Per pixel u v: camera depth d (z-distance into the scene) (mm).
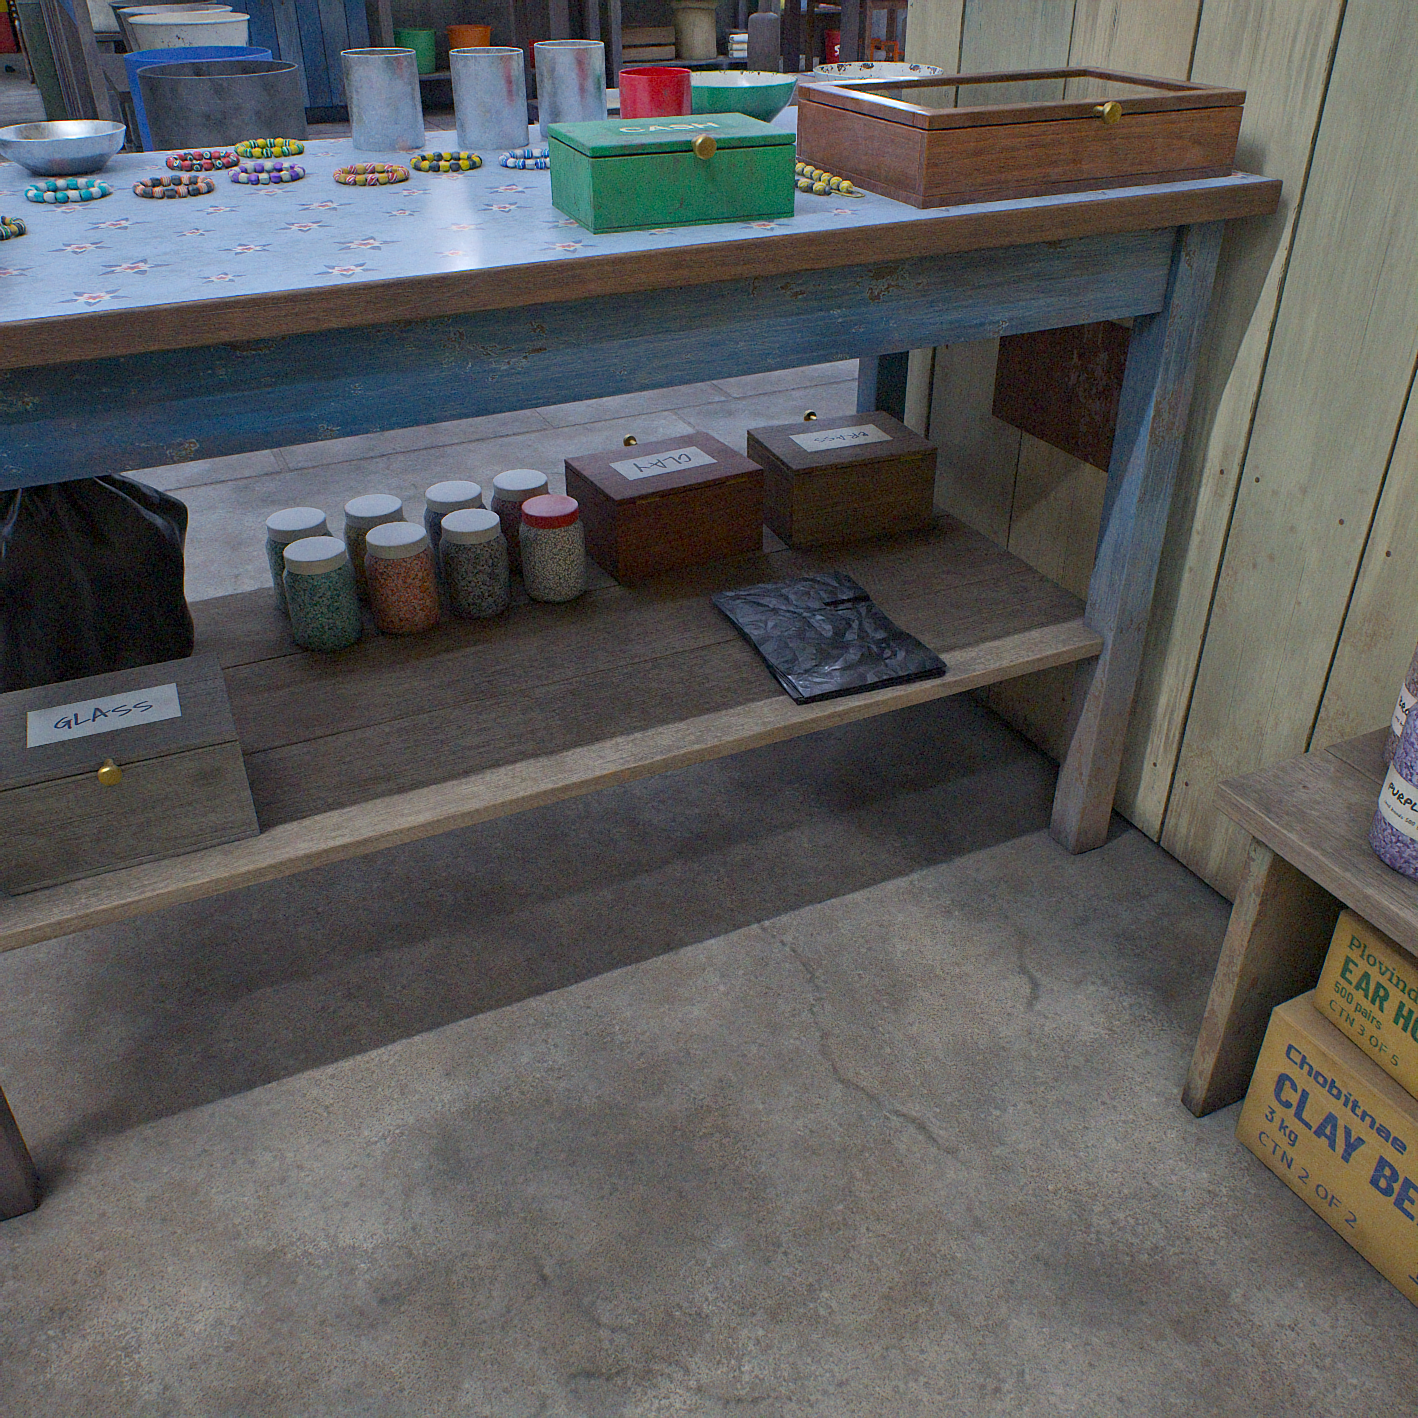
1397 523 1188
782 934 1480
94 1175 1203
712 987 1409
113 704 1126
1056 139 1106
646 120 1078
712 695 1346
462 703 1336
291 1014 1376
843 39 5773
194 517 2469
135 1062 1319
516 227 1026
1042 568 1679
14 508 1254
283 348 918
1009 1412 1014
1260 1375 1039
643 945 1465
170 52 4197
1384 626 1227
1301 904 1144
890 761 1774
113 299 846
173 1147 1230
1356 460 1214
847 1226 1156
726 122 1068
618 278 960
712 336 1059
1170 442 1330
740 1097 1280
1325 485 1252
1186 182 1180
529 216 1060
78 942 1470
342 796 1196
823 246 1020
